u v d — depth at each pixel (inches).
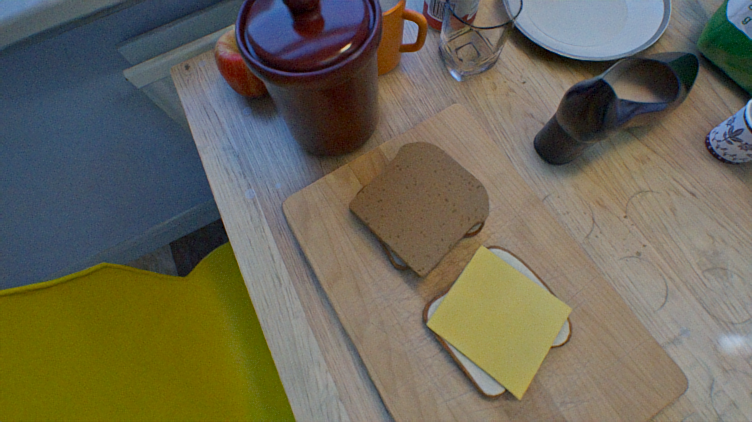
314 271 12.92
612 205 14.04
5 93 20.61
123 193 33.62
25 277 38.17
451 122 14.74
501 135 15.38
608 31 16.81
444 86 16.41
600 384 11.15
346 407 12.04
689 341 12.21
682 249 13.30
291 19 10.05
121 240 40.85
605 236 13.62
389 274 12.70
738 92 15.52
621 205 14.02
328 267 12.90
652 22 16.29
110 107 24.75
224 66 14.59
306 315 13.18
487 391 10.80
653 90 15.41
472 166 14.00
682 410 11.52
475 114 15.81
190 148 32.63
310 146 14.39
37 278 39.47
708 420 11.38
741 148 13.40
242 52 10.11
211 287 24.87
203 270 24.96
